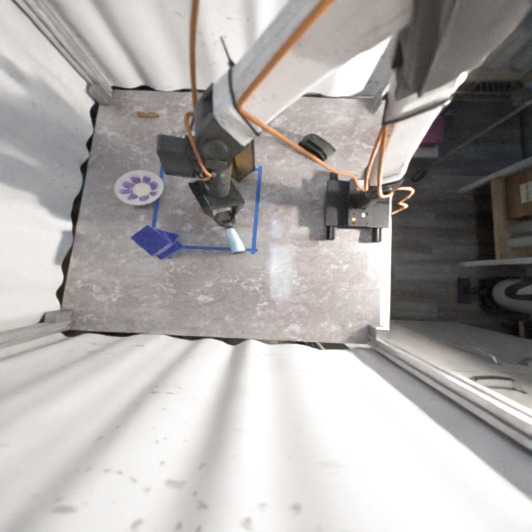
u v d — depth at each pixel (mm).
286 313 476
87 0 375
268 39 137
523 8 108
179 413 224
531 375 464
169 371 311
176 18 391
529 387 409
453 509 146
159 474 158
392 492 150
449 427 223
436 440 207
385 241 497
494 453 188
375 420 236
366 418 236
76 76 479
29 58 391
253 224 500
